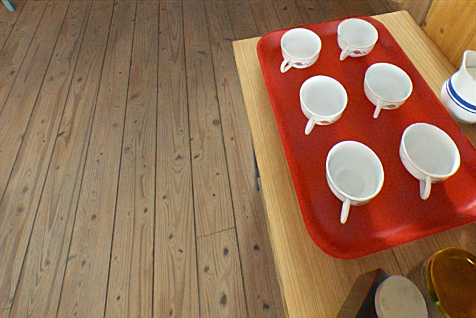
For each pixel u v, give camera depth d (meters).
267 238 1.107
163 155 1.327
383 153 0.552
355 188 0.504
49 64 1.695
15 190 1.235
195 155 1.325
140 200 1.202
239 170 1.277
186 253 1.079
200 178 1.257
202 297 0.996
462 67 0.556
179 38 1.821
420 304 0.280
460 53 0.671
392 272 0.434
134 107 1.496
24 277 1.039
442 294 0.340
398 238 0.442
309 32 0.693
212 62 1.688
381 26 0.749
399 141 0.568
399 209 0.489
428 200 0.497
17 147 1.362
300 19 1.923
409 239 0.439
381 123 0.594
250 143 1.359
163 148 1.349
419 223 0.471
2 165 1.307
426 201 0.496
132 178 1.261
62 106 1.506
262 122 0.601
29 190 1.234
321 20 1.914
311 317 0.403
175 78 1.615
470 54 0.575
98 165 1.301
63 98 1.538
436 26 0.731
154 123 1.434
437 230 0.446
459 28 0.663
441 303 0.335
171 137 1.384
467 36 0.645
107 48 1.773
